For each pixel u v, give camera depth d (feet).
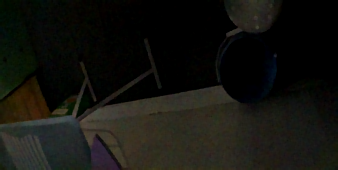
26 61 5.388
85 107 5.485
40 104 6.178
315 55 3.032
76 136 1.801
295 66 3.680
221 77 3.396
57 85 5.998
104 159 1.715
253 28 2.551
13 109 5.160
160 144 3.547
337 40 3.173
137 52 4.659
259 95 3.338
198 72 4.398
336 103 2.617
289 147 2.439
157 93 4.909
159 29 4.296
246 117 3.315
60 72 5.729
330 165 1.906
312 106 2.835
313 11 2.916
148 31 4.387
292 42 3.537
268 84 3.264
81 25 4.853
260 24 2.491
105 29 4.686
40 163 2.375
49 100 6.452
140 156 3.448
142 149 3.593
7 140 2.631
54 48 5.457
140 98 5.119
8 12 4.787
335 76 3.061
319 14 2.858
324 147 2.147
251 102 3.356
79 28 4.908
